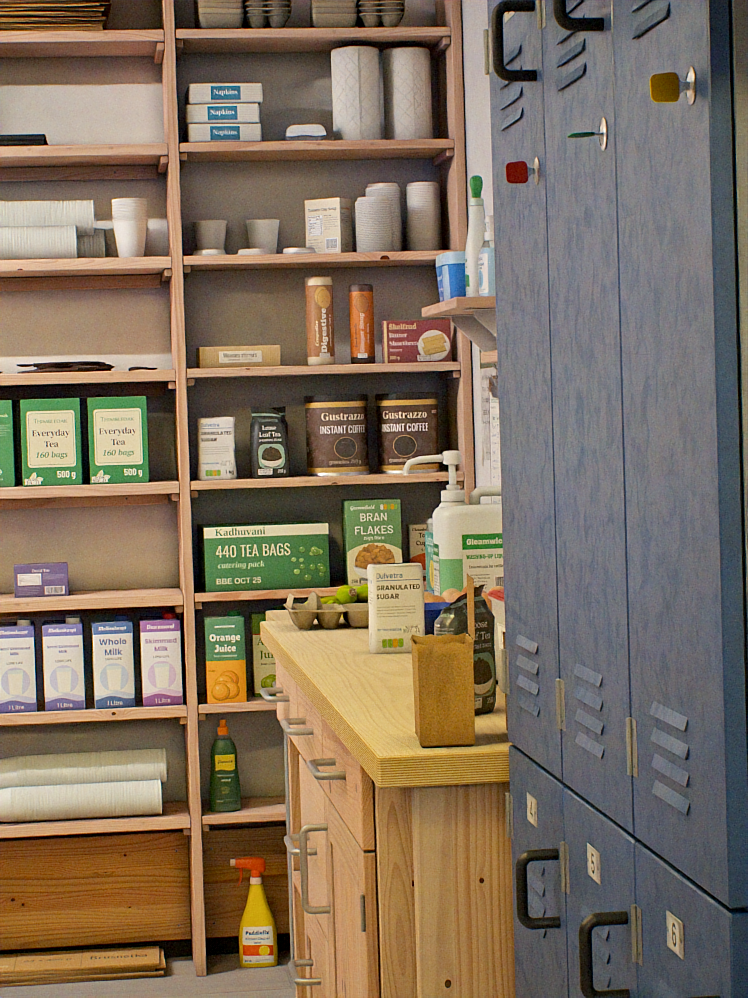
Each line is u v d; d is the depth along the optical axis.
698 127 1.706
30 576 5.301
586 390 2.117
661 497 1.854
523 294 2.403
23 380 5.206
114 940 5.468
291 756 4.392
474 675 2.966
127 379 5.236
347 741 2.954
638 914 1.981
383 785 2.646
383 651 3.758
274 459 5.306
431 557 5.129
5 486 5.229
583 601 2.162
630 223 1.926
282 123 5.496
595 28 1.997
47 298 5.438
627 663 1.993
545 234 2.278
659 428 1.853
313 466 5.362
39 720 5.235
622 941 2.050
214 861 5.492
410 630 3.761
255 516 5.518
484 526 4.534
